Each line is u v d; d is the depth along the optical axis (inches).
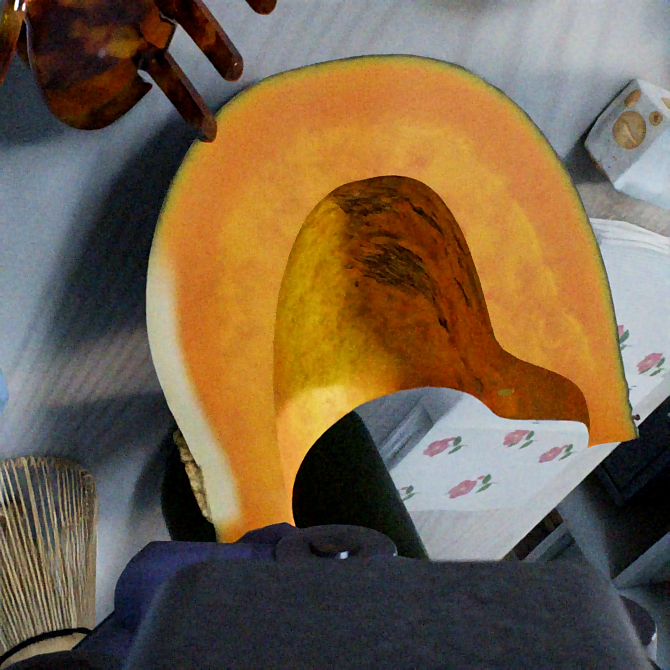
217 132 9.33
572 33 12.20
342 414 12.72
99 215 11.50
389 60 9.38
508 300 9.88
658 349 18.19
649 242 15.65
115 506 16.25
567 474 22.36
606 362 10.08
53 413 13.86
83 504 15.76
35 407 13.62
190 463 9.84
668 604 76.53
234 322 9.54
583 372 10.06
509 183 9.73
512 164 9.71
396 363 12.90
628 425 10.15
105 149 10.83
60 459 14.72
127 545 17.32
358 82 9.39
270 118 9.35
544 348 9.99
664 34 12.84
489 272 9.81
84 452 14.82
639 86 13.08
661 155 13.10
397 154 9.50
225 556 3.65
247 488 9.76
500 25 11.66
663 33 12.81
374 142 9.46
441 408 16.96
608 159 13.27
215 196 9.40
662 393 21.05
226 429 9.67
